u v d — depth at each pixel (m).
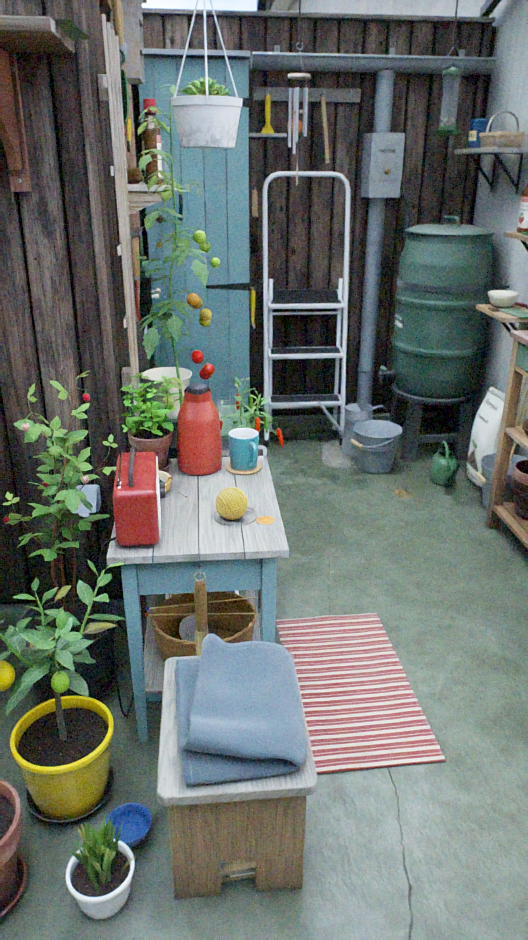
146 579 1.564
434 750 1.732
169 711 1.404
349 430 3.463
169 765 1.278
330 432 3.799
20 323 1.826
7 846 1.280
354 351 3.715
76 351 1.880
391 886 1.411
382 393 3.835
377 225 3.361
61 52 1.574
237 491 1.635
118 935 1.318
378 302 3.621
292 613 2.266
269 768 1.253
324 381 3.785
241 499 1.621
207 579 1.580
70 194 1.715
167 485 1.769
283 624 2.202
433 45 3.186
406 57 3.062
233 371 3.324
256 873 1.375
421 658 2.064
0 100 1.485
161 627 1.816
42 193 1.706
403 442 3.430
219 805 1.289
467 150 3.086
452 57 3.079
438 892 1.400
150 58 2.774
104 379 1.909
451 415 3.646
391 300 3.637
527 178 2.936
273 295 3.470
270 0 9.674
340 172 3.349
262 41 3.103
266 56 3.018
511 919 1.351
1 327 1.826
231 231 3.067
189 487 1.817
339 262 3.519
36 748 1.522
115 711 1.856
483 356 3.452
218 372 3.319
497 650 2.101
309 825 1.540
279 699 1.362
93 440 1.979
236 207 3.029
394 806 1.587
